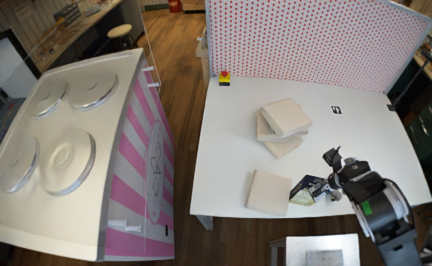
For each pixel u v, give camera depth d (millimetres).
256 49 1049
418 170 822
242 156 897
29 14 1244
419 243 1132
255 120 1018
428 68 1263
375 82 1128
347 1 731
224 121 1014
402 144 928
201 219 917
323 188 530
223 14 882
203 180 830
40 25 1434
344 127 997
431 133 1267
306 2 782
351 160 422
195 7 3429
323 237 882
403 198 210
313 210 745
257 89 1156
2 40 696
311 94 1143
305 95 1136
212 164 874
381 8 709
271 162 879
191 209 756
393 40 839
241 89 1154
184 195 1499
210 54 1075
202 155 900
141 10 3816
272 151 877
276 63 1119
